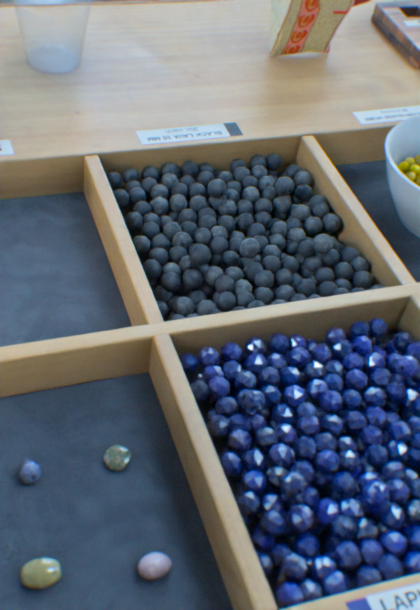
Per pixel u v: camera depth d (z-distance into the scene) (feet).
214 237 2.155
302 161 2.458
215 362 1.851
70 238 2.191
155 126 2.383
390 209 2.447
